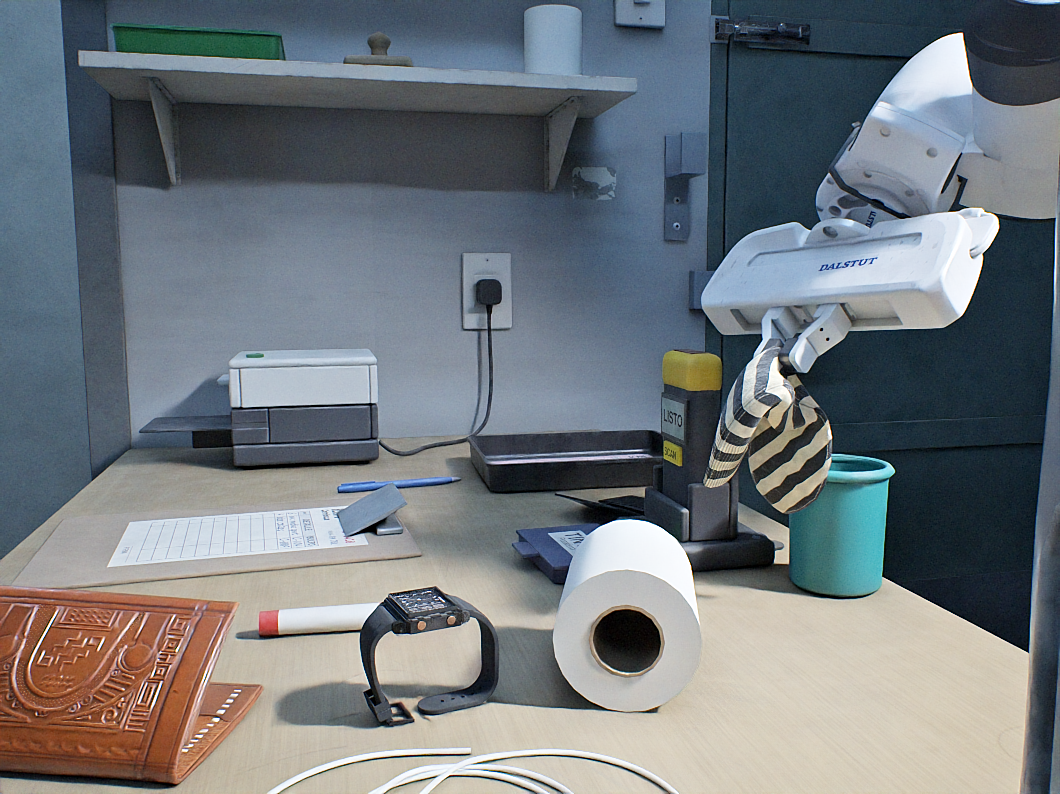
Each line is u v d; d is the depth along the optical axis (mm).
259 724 485
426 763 445
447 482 1061
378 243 1352
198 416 1242
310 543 808
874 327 600
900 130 594
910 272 565
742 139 1469
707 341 1493
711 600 672
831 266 623
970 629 614
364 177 1337
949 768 438
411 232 1361
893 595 681
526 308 1416
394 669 554
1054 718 241
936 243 568
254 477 1106
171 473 1131
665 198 1440
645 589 488
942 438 1615
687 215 1452
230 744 464
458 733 475
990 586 1682
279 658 571
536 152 1391
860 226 626
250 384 1129
